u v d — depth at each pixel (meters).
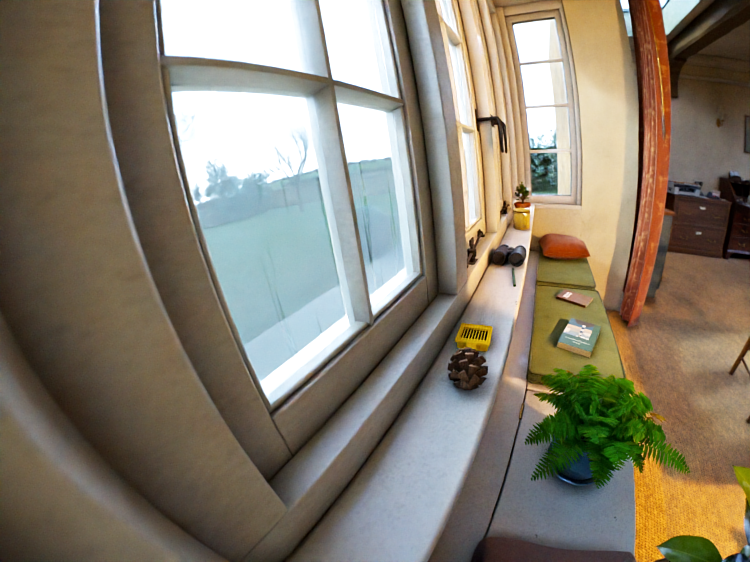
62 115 0.066
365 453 0.311
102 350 0.097
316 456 0.264
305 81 0.236
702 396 0.804
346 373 0.339
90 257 0.090
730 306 1.238
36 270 0.070
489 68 1.076
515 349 0.964
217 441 0.150
